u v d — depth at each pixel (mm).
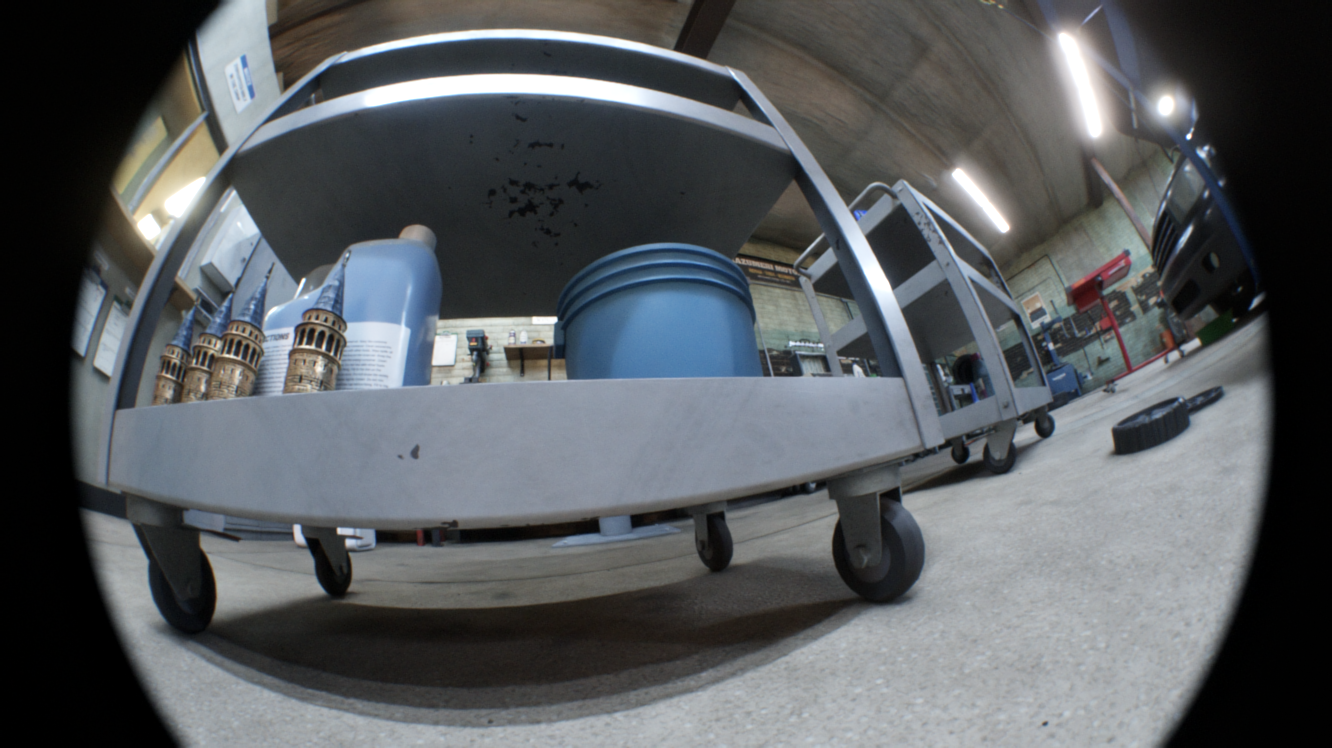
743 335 329
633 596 440
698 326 299
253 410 88
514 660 225
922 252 971
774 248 4339
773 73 1928
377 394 122
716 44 1682
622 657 235
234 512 68
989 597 153
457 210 349
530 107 248
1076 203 2491
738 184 402
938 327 963
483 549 1322
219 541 416
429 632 266
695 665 207
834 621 229
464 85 213
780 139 355
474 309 562
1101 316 2774
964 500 498
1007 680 70
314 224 255
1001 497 395
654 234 481
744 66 1892
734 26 1547
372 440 116
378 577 530
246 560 342
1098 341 2919
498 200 356
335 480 103
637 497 151
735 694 157
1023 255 4264
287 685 73
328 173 206
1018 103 1470
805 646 201
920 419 241
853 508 262
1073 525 162
